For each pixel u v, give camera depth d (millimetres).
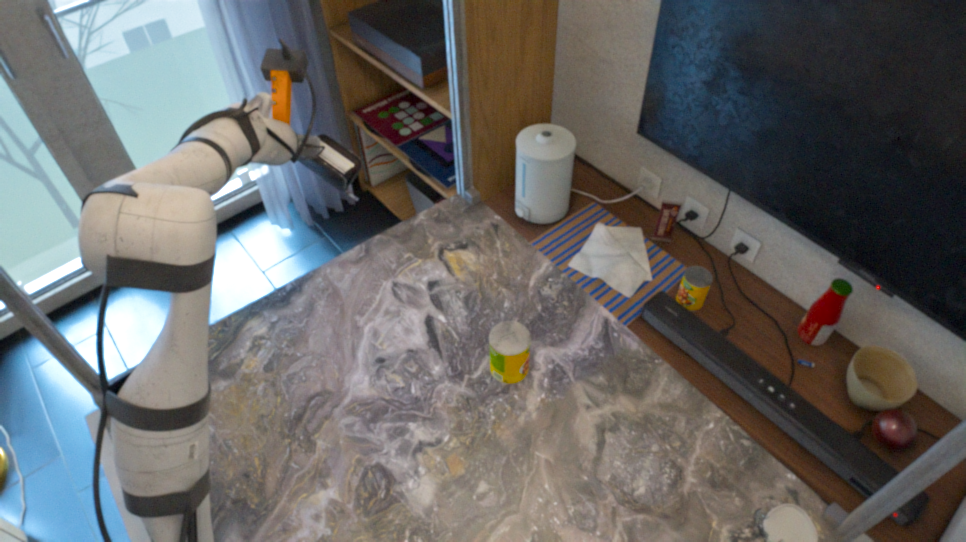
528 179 1772
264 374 1184
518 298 1304
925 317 1383
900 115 1133
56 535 1760
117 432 554
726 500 1010
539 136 1727
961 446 701
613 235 1853
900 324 1448
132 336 2259
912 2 1012
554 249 1821
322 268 1365
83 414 2039
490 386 1164
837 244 1399
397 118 2418
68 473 1895
